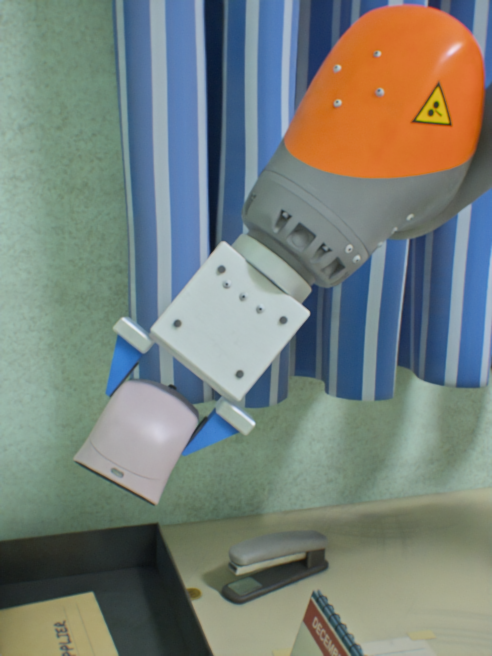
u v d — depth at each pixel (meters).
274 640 0.754
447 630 0.778
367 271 0.828
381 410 1.079
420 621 0.794
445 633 0.773
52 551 0.846
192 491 1.011
